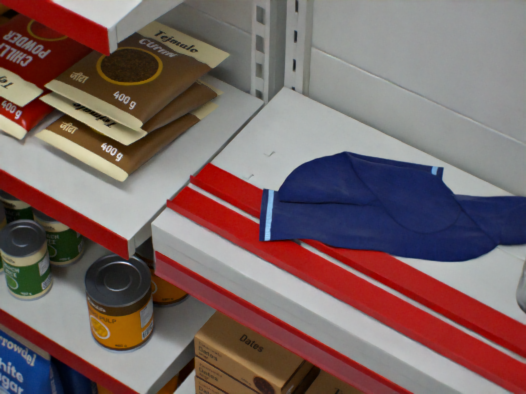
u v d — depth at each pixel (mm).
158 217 1659
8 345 2175
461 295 1569
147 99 1697
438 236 1633
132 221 1714
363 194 1669
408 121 1748
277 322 1622
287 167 1713
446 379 1498
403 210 1656
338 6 1691
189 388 1970
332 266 1597
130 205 1733
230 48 1872
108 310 1926
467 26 1584
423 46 1647
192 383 1976
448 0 1576
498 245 1627
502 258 1617
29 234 2018
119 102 1690
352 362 1579
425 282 1582
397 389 1558
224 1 1817
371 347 1535
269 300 1602
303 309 1570
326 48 1754
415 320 1544
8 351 2178
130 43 1786
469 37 1593
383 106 1759
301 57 1769
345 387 1852
